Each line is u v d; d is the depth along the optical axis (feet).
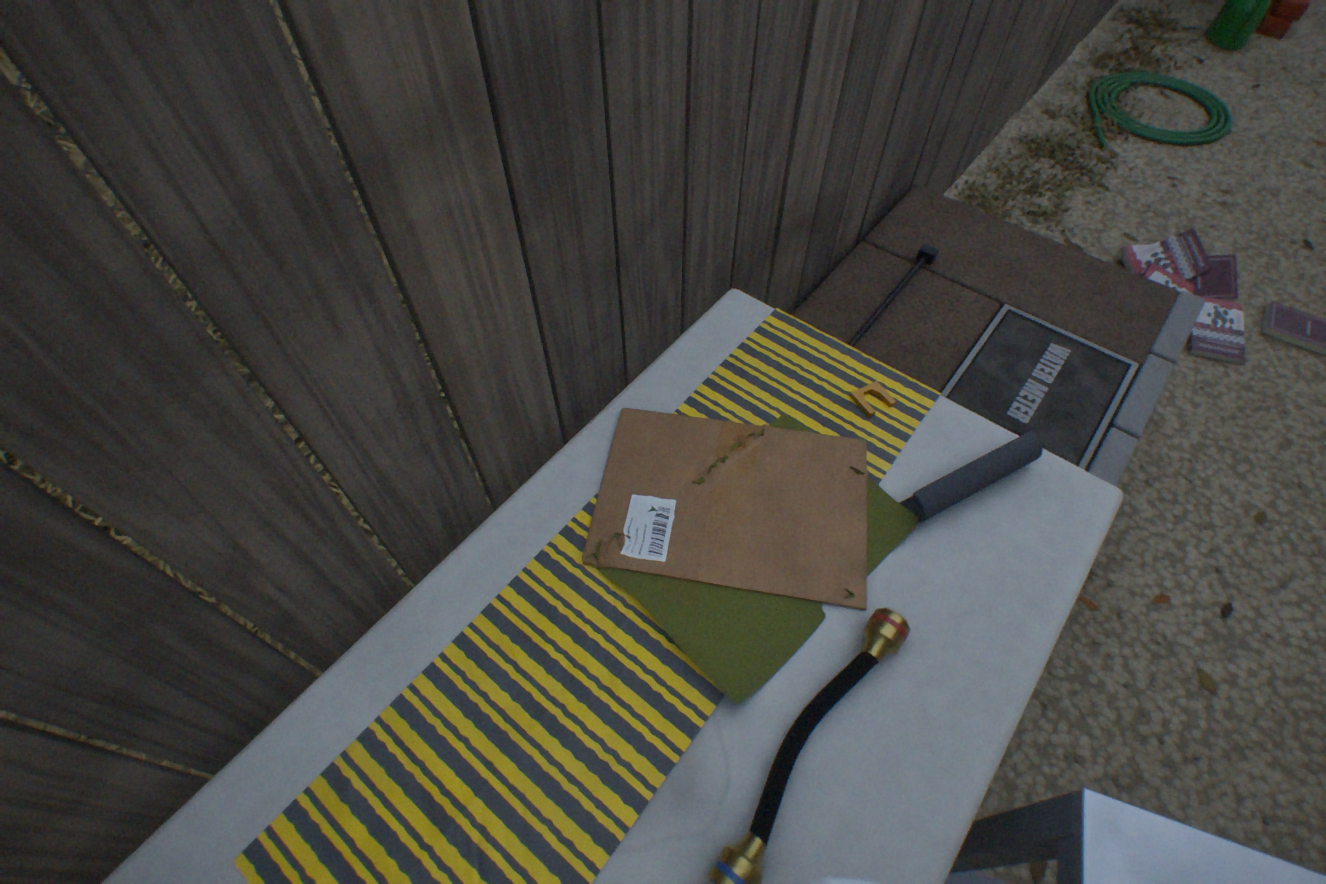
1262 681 4.461
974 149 7.352
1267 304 6.425
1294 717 4.331
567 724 2.064
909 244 5.550
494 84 1.933
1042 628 2.228
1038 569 2.348
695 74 2.672
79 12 1.169
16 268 1.284
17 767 1.840
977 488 2.435
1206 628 4.668
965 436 2.675
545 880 1.834
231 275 1.614
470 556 2.396
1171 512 5.190
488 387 2.639
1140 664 4.532
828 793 1.955
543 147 2.213
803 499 2.496
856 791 1.957
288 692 2.644
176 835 1.909
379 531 2.564
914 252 5.493
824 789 1.961
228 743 2.514
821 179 4.272
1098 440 4.400
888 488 2.541
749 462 2.592
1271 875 1.799
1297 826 3.983
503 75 1.941
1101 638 4.635
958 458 2.616
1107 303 5.137
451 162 1.950
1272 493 5.278
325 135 1.620
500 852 1.873
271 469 2.010
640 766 1.995
